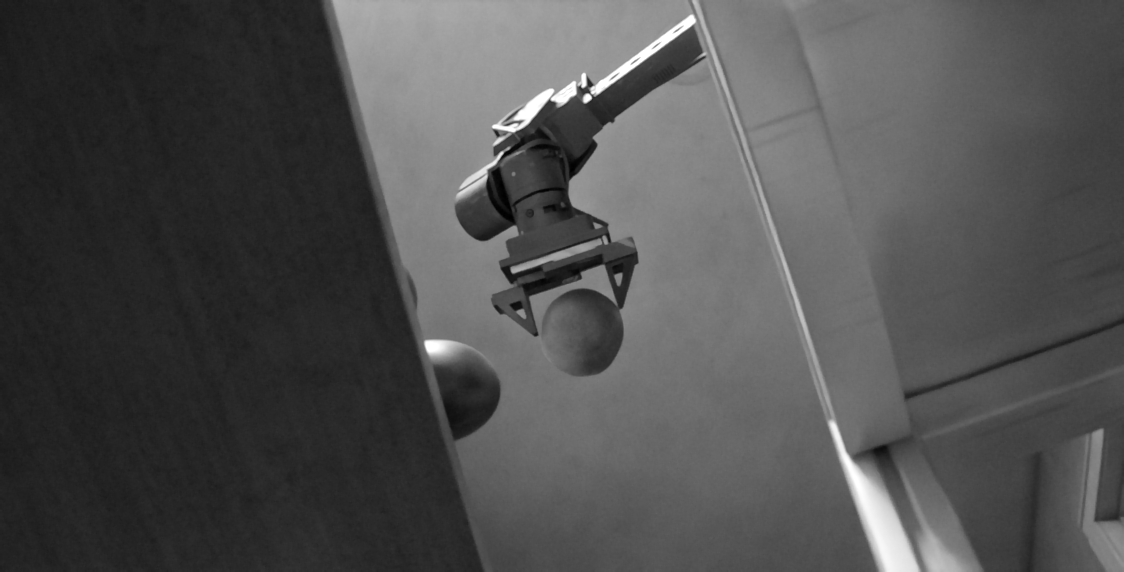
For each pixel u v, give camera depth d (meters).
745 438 2.663
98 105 0.509
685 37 0.980
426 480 0.611
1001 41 0.442
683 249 2.427
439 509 0.620
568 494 2.750
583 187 2.362
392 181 2.361
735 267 2.446
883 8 0.437
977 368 0.518
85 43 0.494
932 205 0.478
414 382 0.580
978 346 0.512
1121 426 2.171
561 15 2.187
